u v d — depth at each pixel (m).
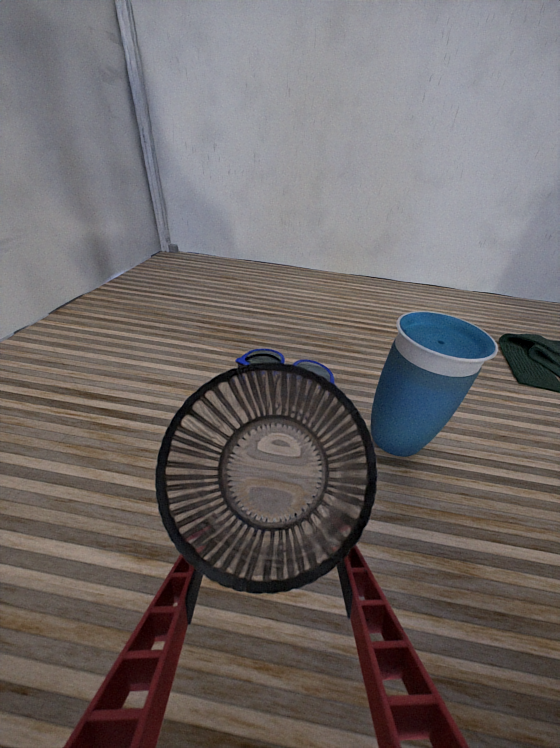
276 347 0.462
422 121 0.566
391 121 0.569
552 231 0.641
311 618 0.202
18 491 0.252
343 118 0.576
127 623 0.192
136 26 0.538
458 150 0.581
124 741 0.077
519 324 0.609
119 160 0.585
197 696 0.169
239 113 0.595
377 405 0.294
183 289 0.600
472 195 0.625
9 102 0.381
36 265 0.451
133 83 0.571
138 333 0.459
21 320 0.440
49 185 0.450
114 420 0.321
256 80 0.563
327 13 0.499
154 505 0.253
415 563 0.235
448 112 0.552
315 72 0.545
